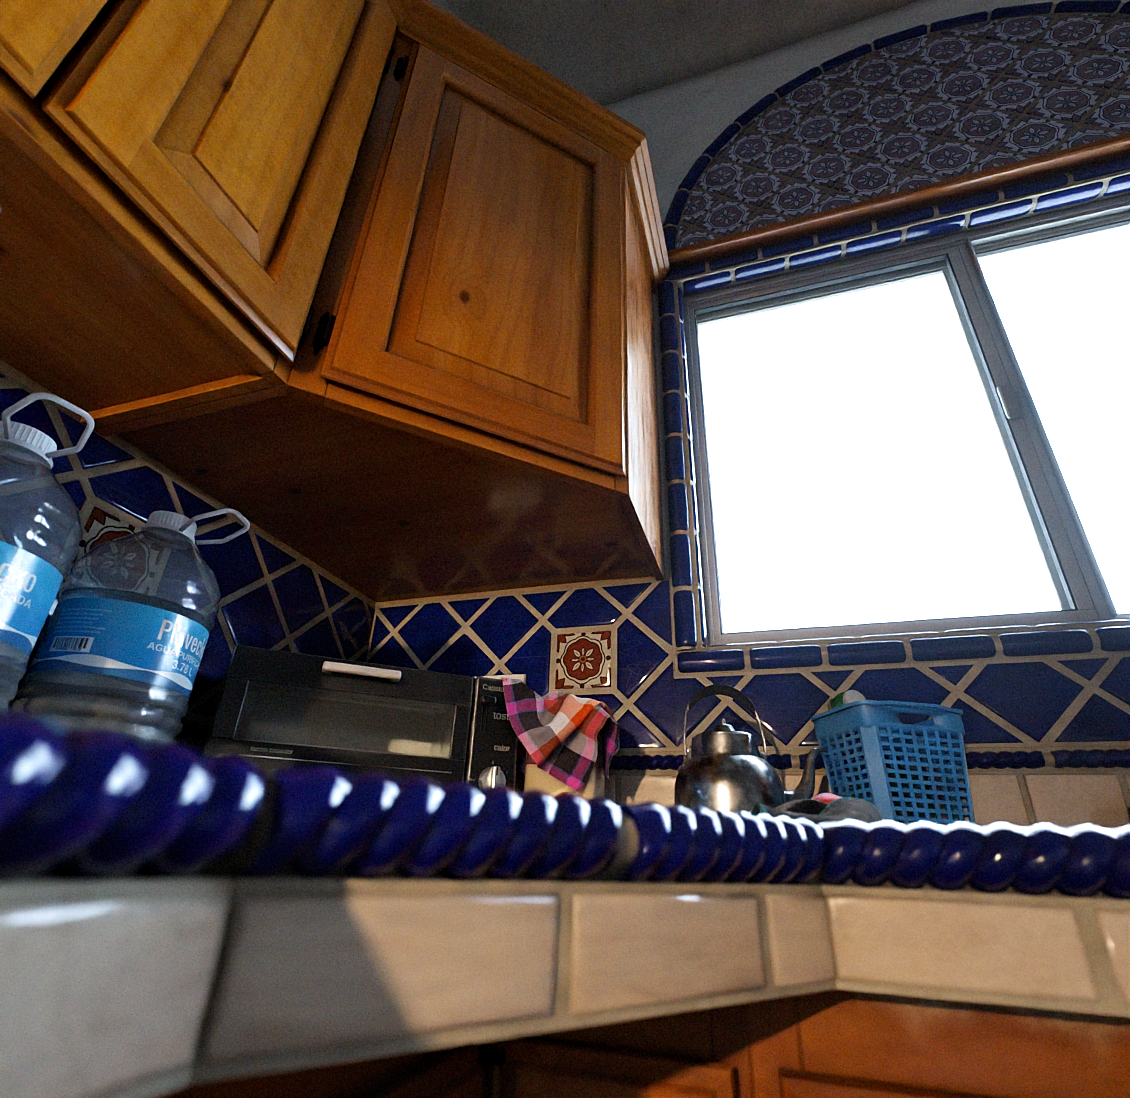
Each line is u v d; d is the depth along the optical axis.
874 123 1.467
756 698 0.973
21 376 0.695
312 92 0.747
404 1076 0.285
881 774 0.725
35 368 0.688
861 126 1.473
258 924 0.159
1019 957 0.269
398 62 0.988
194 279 0.573
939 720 0.768
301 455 0.823
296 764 0.735
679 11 1.668
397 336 0.760
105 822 0.124
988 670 0.889
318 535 1.033
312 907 0.167
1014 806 0.810
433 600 1.259
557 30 1.716
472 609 1.216
